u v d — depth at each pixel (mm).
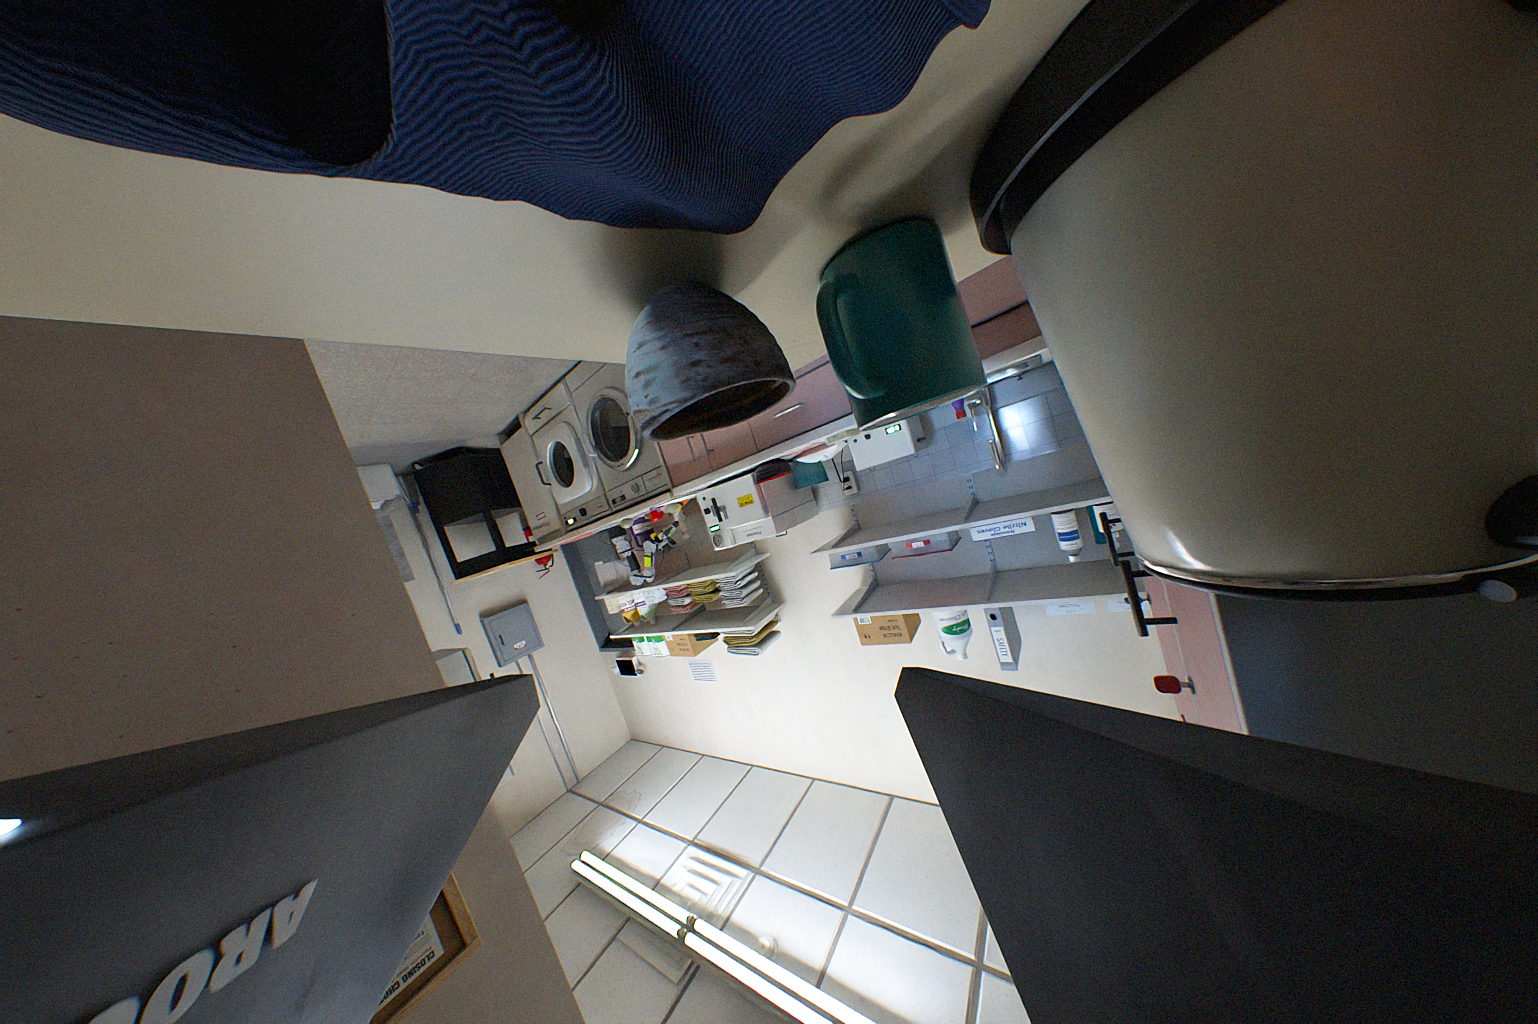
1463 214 106
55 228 96
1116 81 133
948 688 83
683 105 107
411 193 115
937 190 196
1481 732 263
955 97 144
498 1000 916
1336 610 285
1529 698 250
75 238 99
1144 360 156
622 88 86
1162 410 158
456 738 67
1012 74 142
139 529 691
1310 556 142
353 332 161
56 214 93
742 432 1687
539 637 3702
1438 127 103
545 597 3891
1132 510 193
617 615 4037
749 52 104
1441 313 112
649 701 3858
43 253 100
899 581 2115
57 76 54
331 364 1571
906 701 102
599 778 3695
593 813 3245
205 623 723
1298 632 298
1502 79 99
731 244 185
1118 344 162
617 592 3059
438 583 3284
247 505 787
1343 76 106
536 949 988
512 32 75
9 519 609
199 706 701
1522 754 256
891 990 1588
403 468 2971
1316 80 108
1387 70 103
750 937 1948
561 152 99
